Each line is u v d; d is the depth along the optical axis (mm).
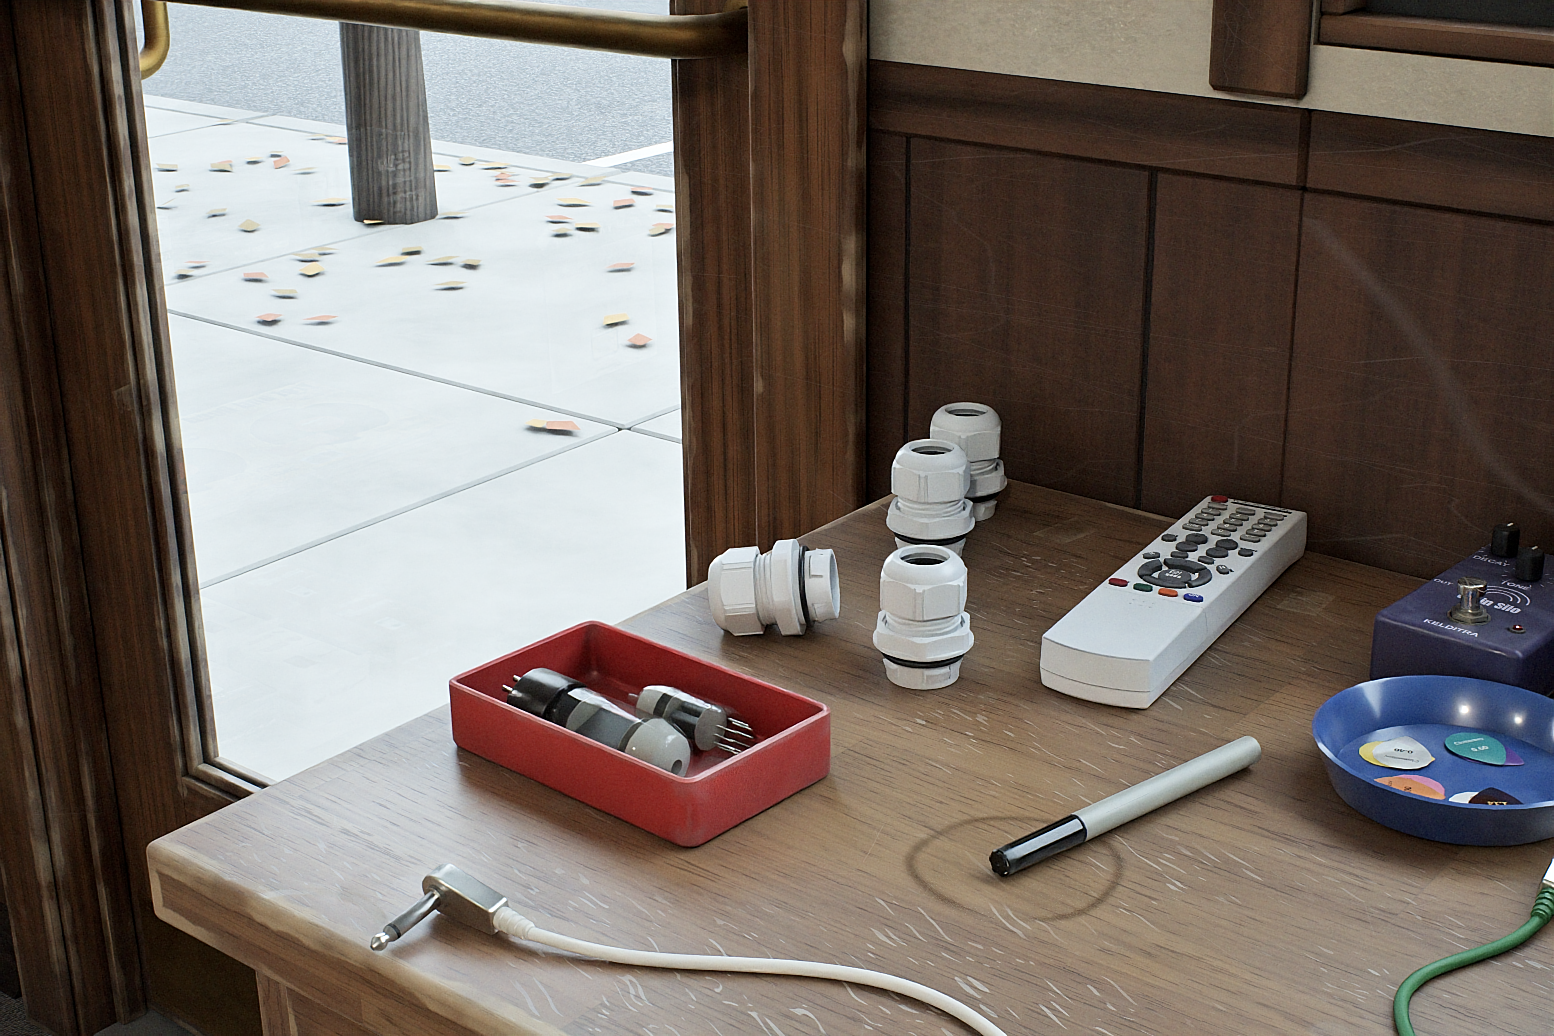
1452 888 783
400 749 898
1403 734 888
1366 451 1061
